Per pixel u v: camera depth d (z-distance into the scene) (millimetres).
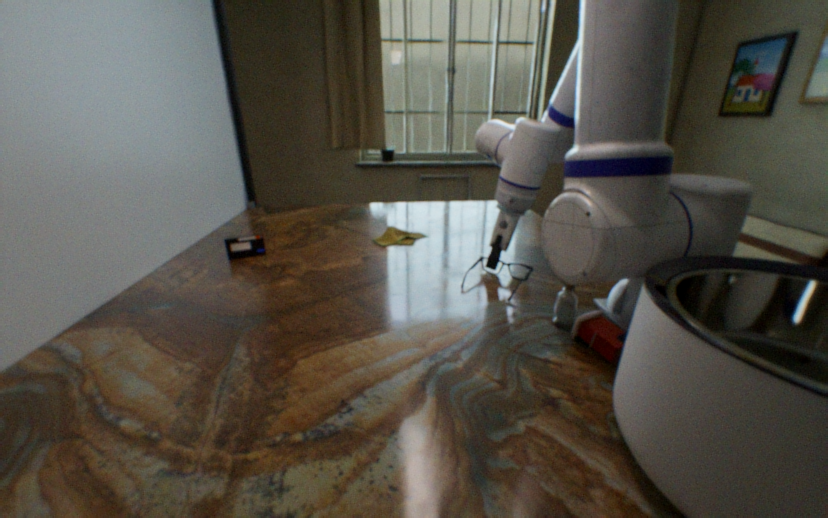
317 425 494
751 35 1927
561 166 2503
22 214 634
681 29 2253
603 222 530
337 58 2113
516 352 649
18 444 463
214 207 1341
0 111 603
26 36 651
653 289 402
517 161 802
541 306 808
